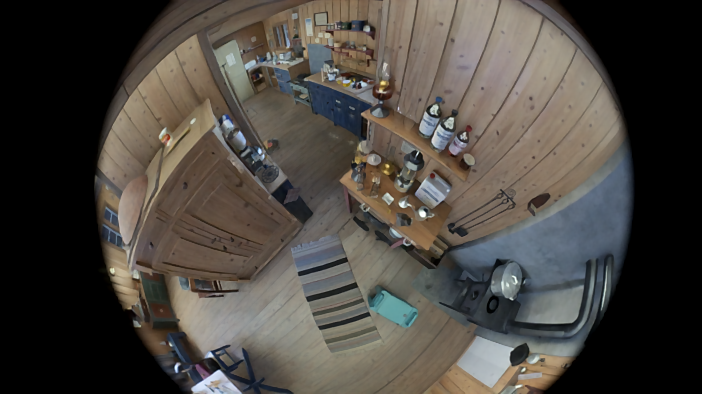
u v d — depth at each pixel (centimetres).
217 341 76.8
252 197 89.3
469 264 140.0
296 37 201.3
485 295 82.9
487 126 58.0
